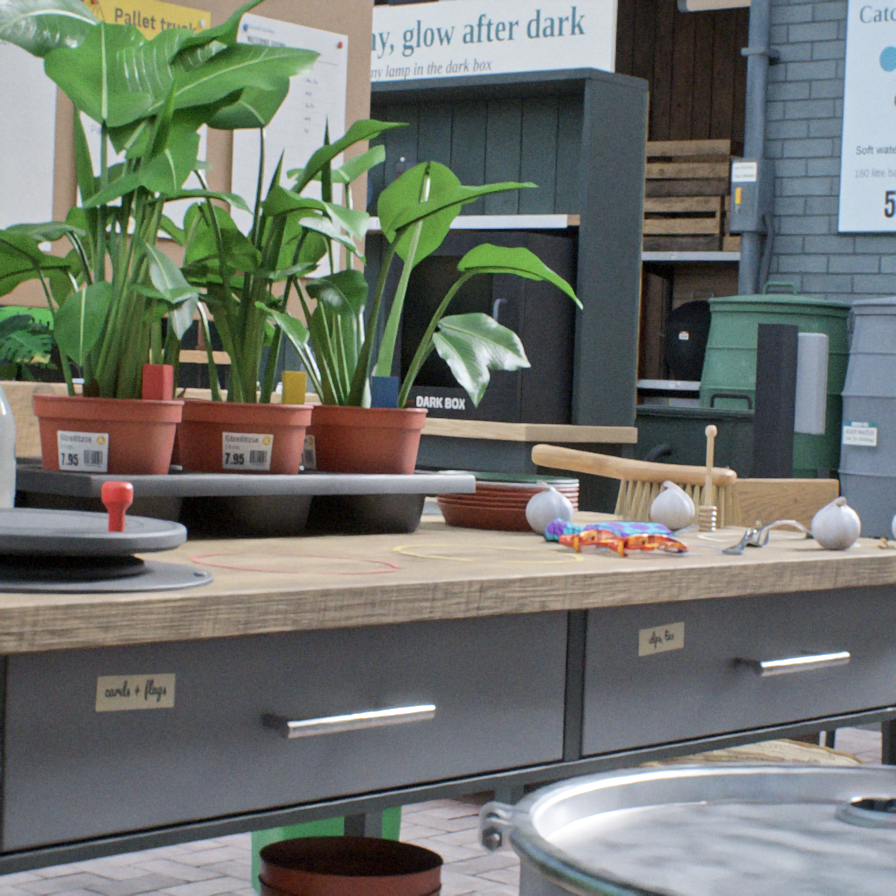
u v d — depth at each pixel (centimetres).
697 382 1182.3
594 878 106.2
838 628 235.2
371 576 178.8
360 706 177.2
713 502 264.5
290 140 295.2
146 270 202.8
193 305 199.0
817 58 833.4
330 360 228.9
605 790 132.3
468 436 537.4
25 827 151.4
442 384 575.8
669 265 1246.5
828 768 141.0
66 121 266.1
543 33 577.6
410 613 176.3
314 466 229.7
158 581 160.4
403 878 196.9
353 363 234.3
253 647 167.6
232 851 487.9
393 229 223.3
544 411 539.6
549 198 577.5
